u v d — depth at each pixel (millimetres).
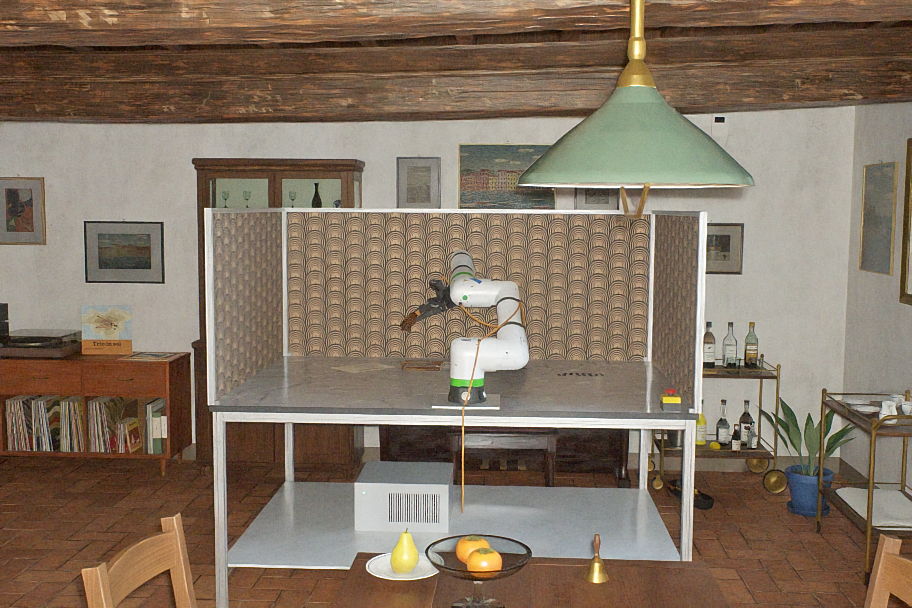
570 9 2191
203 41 2448
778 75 4243
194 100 4405
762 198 6142
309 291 5129
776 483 5814
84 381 6048
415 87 4345
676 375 4309
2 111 4460
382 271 5101
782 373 6237
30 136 6378
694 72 4263
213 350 3856
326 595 4262
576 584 2375
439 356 5129
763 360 6138
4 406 6133
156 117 4427
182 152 6329
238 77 4362
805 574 4547
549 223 5037
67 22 2257
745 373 5878
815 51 4208
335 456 6037
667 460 6332
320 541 4259
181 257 6394
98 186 6382
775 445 5814
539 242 5049
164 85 4408
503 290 4218
